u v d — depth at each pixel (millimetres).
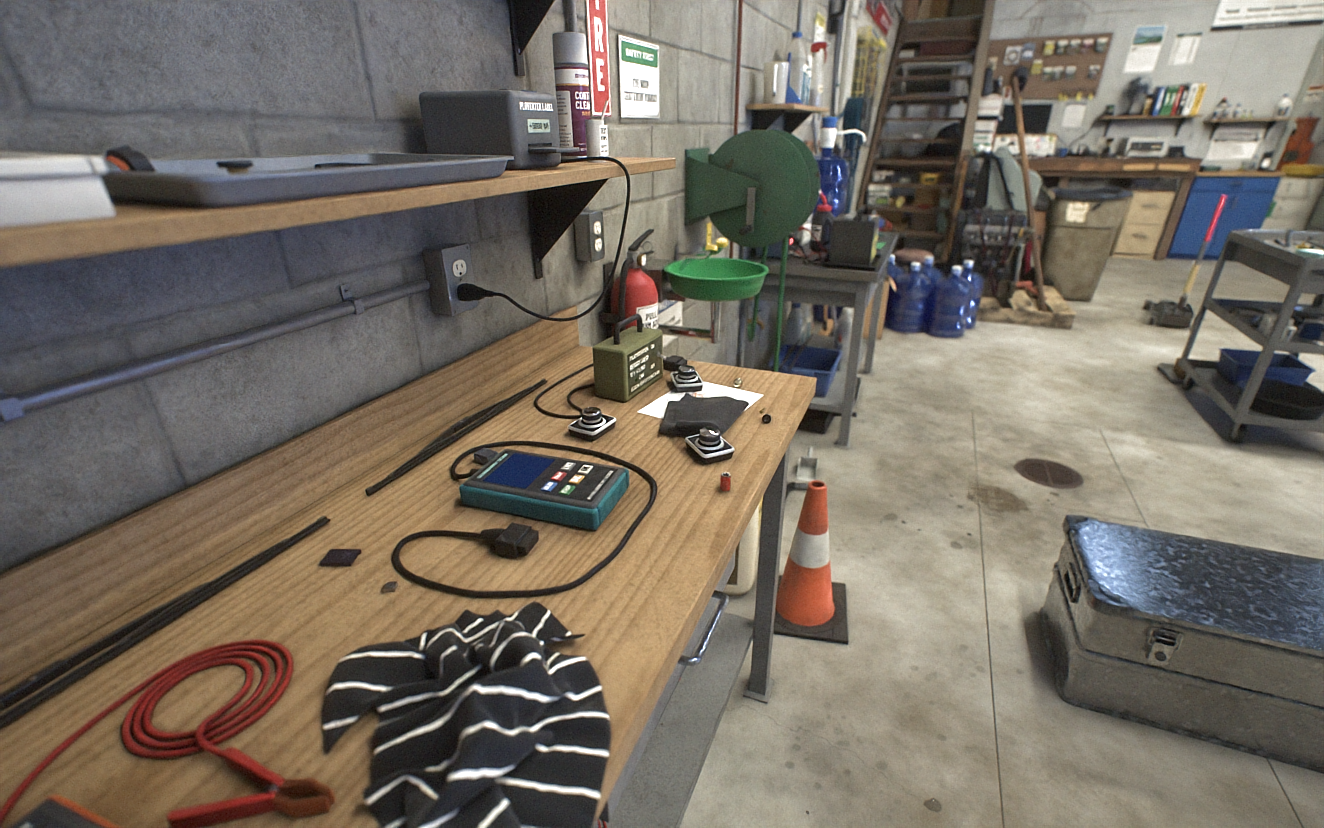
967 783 1476
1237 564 1665
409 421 1053
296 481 870
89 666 625
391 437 1021
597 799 507
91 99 624
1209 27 6717
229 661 631
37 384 620
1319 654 1407
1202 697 1549
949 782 1478
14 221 403
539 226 1323
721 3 2132
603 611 703
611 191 1625
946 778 1487
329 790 498
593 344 1674
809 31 3382
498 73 1156
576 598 722
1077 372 3936
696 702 1413
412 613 699
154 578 721
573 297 1535
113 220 430
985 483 2712
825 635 1882
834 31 3850
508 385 1300
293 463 861
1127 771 1510
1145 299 5588
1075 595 1695
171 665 626
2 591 603
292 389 870
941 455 2941
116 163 574
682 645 693
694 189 2078
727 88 2321
